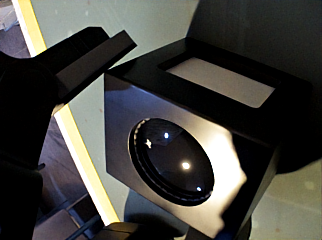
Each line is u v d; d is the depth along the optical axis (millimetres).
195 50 103
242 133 65
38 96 57
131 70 84
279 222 123
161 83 79
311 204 109
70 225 1792
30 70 56
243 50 101
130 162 94
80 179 2147
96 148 185
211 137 70
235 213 76
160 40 121
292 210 116
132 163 93
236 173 70
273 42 93
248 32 97
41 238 1647
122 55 84
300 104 79
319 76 88
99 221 2285
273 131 66
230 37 102
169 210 93
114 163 100
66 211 1840
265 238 132
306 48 87
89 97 166
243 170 69
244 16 95
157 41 122
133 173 96
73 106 180
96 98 163
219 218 81
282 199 117
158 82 80
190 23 109
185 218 90
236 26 99
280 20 89
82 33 81
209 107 72
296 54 90
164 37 119
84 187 2166
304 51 88
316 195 106
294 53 91
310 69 89
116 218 210
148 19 120
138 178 95
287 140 87
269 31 93
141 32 125
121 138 91
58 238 1707
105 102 88
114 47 83
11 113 51
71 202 2463
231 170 71
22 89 54
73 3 142
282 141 71
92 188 212
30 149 51
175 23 113
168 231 169
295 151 105
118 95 84
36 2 160
